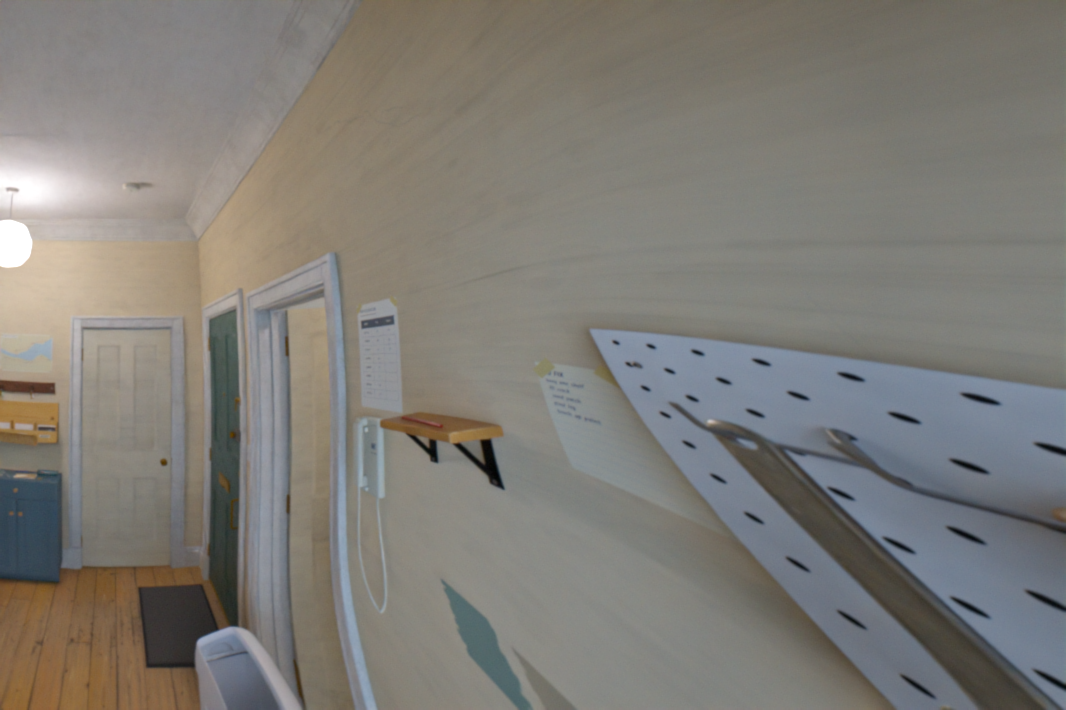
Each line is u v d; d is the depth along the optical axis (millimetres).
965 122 351
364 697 925
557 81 542
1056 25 340
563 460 531
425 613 762
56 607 2263
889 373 356
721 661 459
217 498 2660
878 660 387
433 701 772
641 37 460
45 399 3313
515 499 591
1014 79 344
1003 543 347
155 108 2055
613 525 496
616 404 479
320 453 1859
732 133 408
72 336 3466
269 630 1590
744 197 403
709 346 407
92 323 3515
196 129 2242
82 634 2023
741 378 397
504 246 648
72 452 3154
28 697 1678
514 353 606
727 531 433
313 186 1549
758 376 391
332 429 1227
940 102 356
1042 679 353
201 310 3562
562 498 536
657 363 434
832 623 396
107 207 3413
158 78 1828
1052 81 339
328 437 1885
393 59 1015
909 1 366
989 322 348
